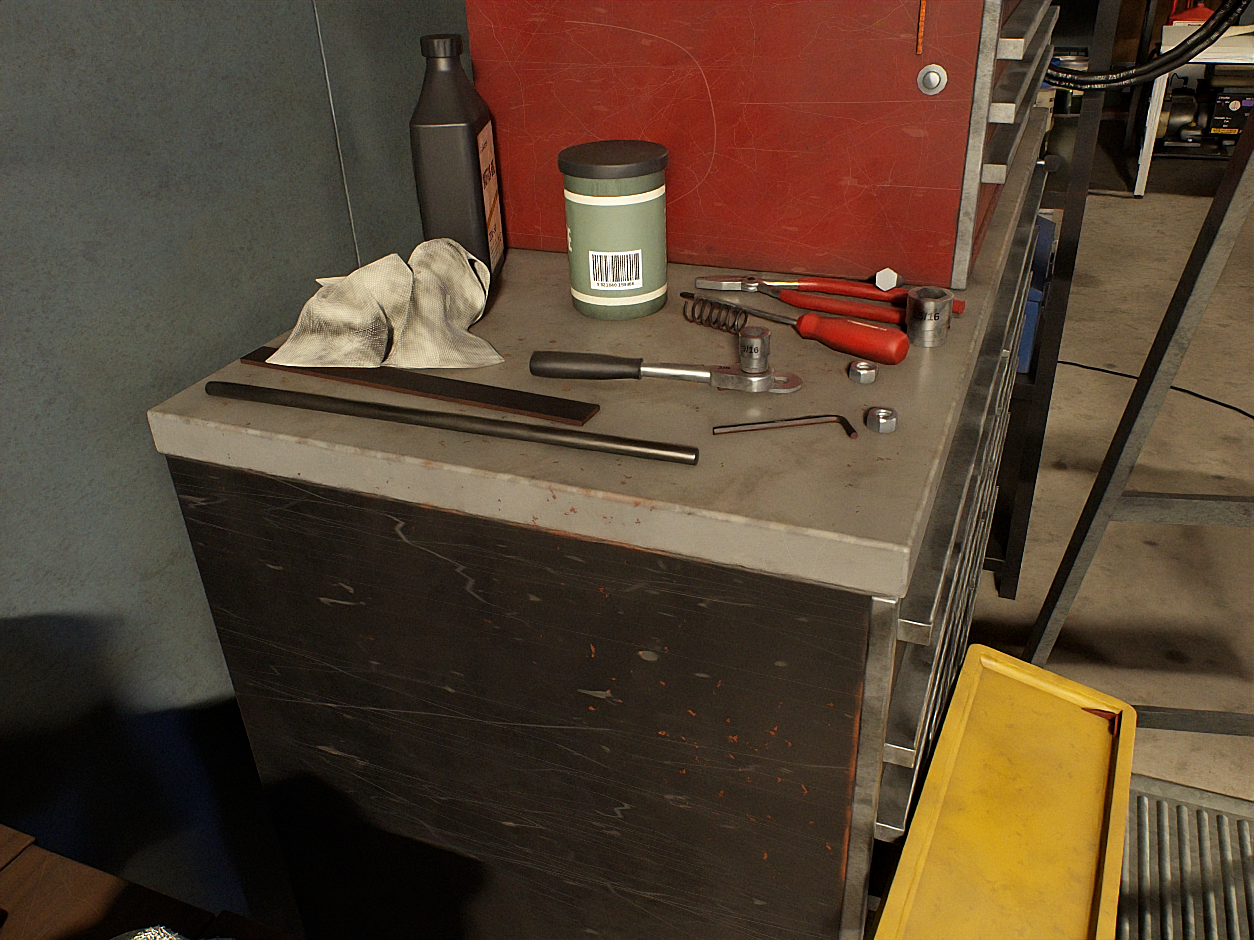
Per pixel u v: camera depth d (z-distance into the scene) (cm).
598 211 92.2
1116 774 85.4
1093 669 219.7
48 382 105.2
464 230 102.2
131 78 108.6
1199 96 582.1
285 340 96.3
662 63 101.1
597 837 88.4
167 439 84.7
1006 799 83.0
